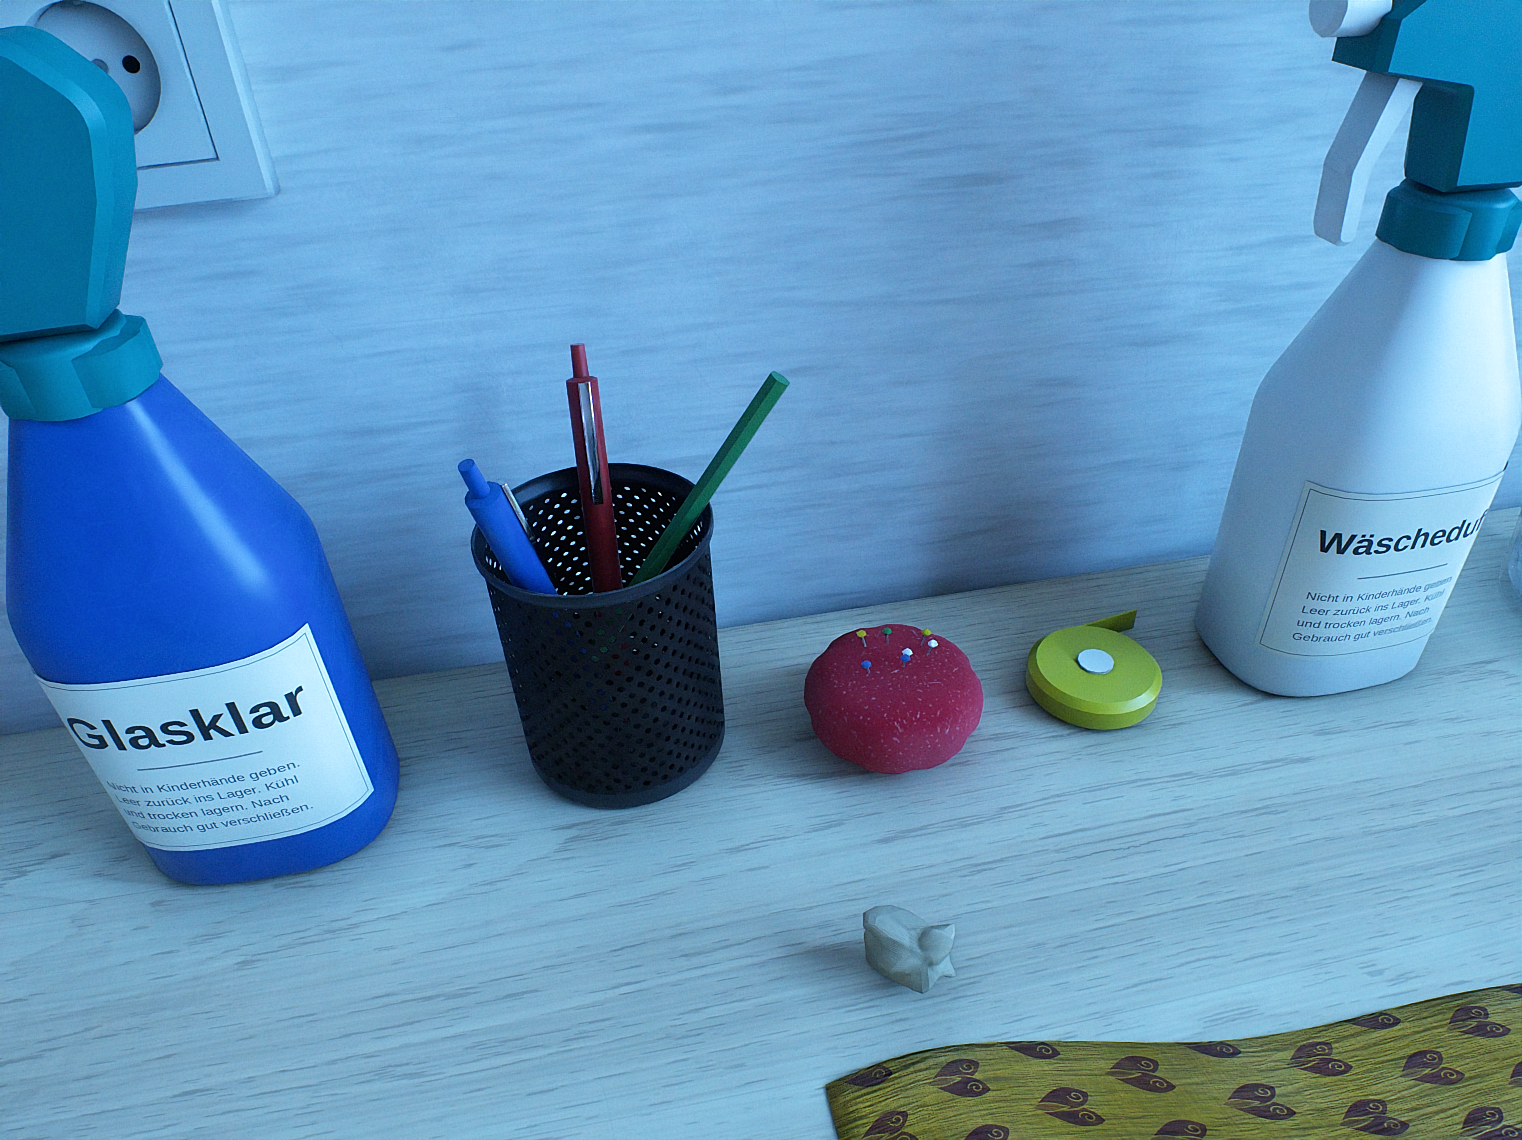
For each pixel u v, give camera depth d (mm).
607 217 349
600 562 364
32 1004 307
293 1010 304
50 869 350
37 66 213
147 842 327
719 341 384
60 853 356
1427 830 340
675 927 324
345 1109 278
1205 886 327
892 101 344
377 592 421
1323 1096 269
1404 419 322
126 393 257
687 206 352
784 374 398
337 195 328
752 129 341
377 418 376
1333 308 335
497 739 395
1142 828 347
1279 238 402
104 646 276
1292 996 294
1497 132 286
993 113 353
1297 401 343
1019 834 348
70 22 283
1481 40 269
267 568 287
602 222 350
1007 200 372
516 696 354
